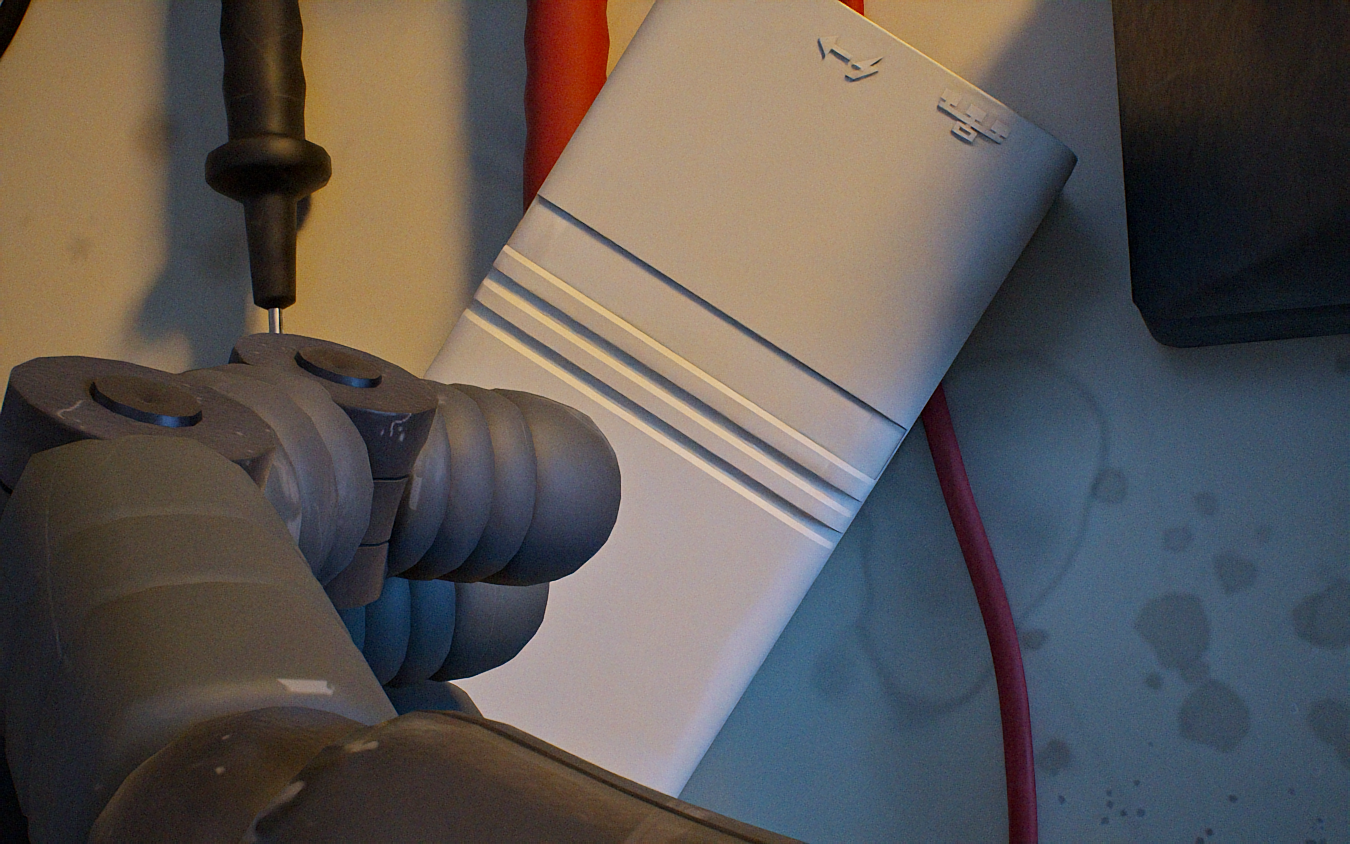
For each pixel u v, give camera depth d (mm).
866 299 264
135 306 331
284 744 88
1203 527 286
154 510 106
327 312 323
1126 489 289
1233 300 255
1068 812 287
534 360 267
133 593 98
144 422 117
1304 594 282
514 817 81
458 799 81
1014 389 295
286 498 124
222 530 105
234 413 123
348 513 131
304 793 82
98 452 111
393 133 323
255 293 314
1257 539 284
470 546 142
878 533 297
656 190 266
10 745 105
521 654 268
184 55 334
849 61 264
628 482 266
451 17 323
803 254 265
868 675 296
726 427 266
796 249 265
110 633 95
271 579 102
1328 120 223
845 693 296
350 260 323
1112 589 288
